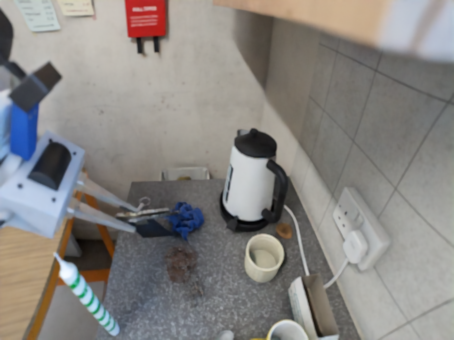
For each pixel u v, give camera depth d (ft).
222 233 2.024
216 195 2.396
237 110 3.815
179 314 1.439
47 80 0.633
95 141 3.757
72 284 0.859
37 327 1.453
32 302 1.477
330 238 1.813
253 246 1.814
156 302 1.489
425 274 0.927
